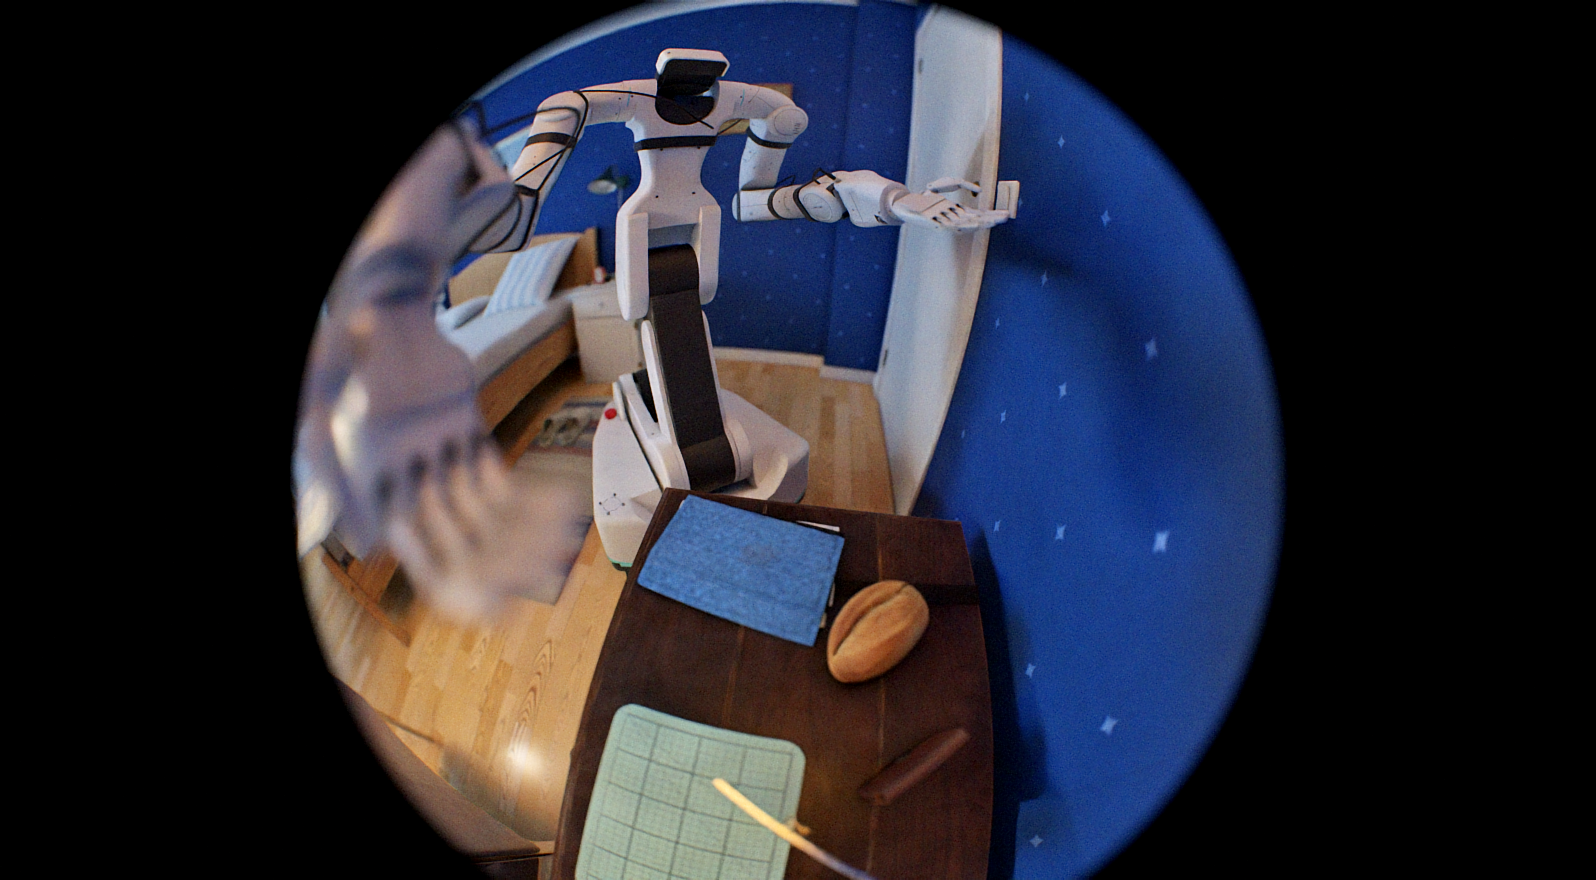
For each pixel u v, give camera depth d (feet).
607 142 3.869
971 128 1.631
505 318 4.619
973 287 2.184
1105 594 0.887
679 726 1.127
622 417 3.210
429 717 1.604
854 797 0.954
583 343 5.599
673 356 2.350
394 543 0.213
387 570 1.944
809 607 1.521
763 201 2.097
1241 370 0.287
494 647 2.526
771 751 1.091
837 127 3.817
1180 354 0.537
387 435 0.221
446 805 0.544
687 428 2.532
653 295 2.149
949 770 1.005
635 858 0.645
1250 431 0.282
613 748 1.000
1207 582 0.409
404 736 1.249
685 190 1.747
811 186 1.628
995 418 2.009
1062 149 0.767
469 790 1.262
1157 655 0.533
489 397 3.774
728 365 6.843
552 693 2.384
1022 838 0.666
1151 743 0.389
